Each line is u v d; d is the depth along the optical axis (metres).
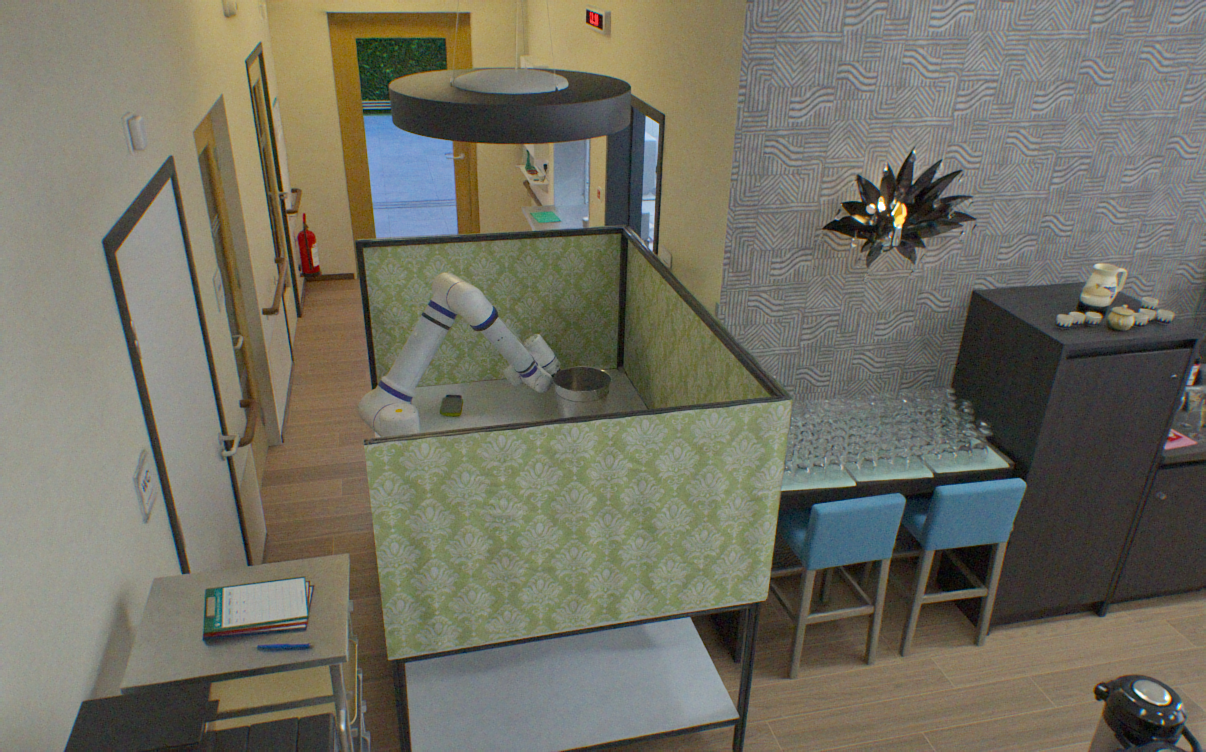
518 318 4.552
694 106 3.858
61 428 2.030
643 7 4.438
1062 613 4.319
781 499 3.642
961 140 3.684
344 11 7.273
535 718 3.416
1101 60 3.663
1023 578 4.072
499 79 2.178
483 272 4.401
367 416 3.865
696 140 3.870
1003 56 3.560
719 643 4.111
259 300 5.249
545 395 4.523
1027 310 3.821
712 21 3.574
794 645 3.847
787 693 3.852
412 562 2.751
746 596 3.145
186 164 3.613
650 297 4.205
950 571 4.392
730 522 2.979
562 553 2.871
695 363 3.690
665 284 3.974
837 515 3.547
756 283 3.768
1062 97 3.699
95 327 2.325
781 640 4.137
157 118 3.201
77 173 2.297
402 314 4.395
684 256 4.160
